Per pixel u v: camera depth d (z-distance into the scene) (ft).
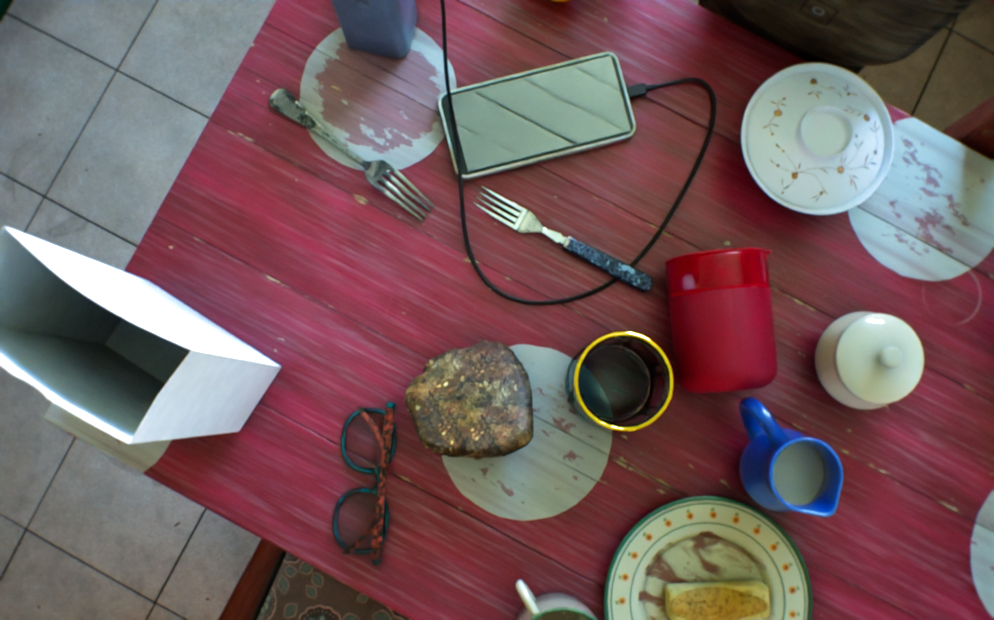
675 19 2.980
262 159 2.938
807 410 2.880
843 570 2.840
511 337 2.895
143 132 5.421
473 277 2.910
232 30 5.472
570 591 2.833
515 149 2.901
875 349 2.644
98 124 5.424
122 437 1.995
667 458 2.866
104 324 2.797
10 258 2.101
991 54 5.479
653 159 2.942
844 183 2.730
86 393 2.206
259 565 3.770
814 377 2.888
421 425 2.709
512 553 2.842
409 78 2.961
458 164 2.884
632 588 2.784
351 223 2.922
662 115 2.954
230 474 2.858
